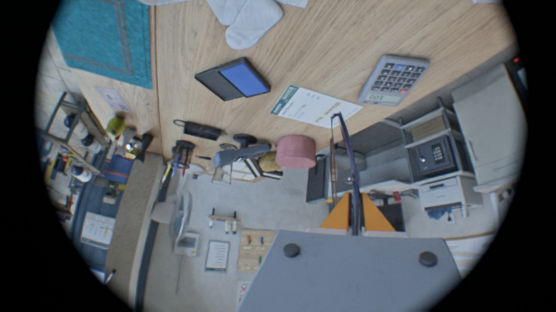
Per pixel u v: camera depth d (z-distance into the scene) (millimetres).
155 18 356
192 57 435
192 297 1933
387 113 570
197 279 2034
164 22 360
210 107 608
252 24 344
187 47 411
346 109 564
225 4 321
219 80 491
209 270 2116
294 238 84
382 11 316
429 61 395
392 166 2573
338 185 2801
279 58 422
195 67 462
